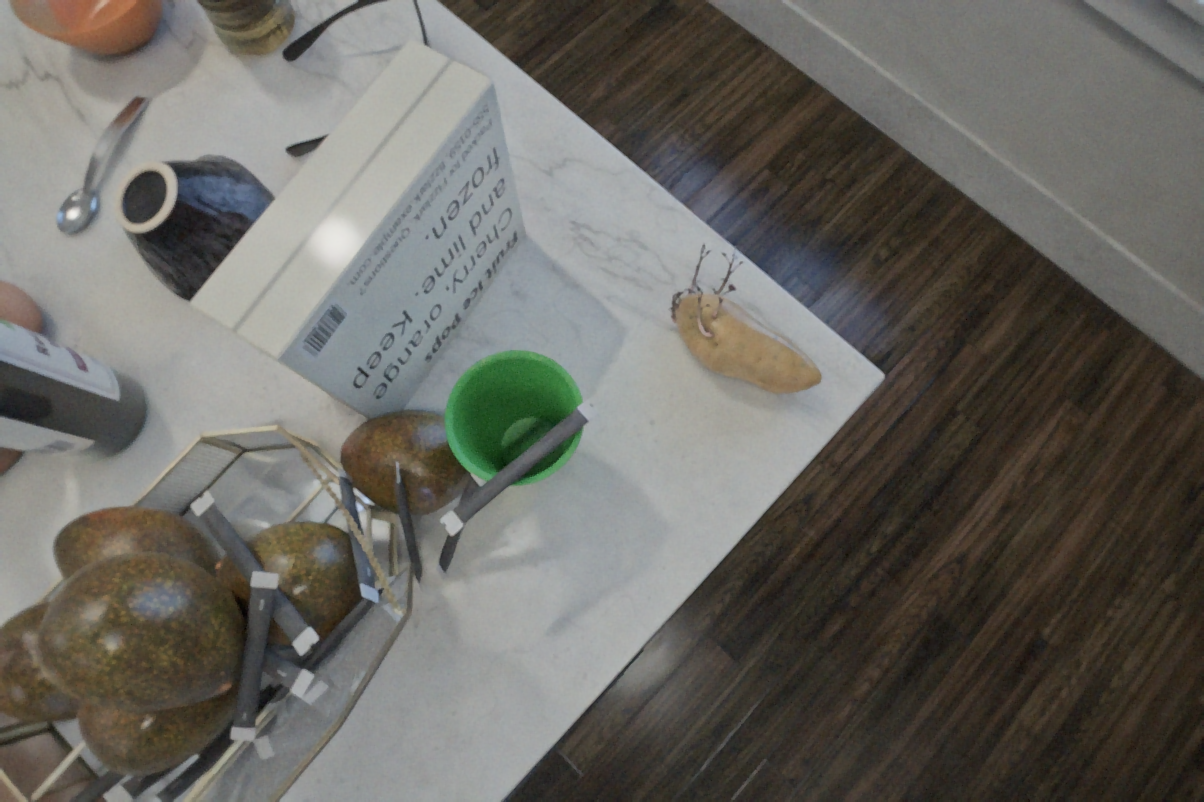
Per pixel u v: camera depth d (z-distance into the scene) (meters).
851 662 1.278
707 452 0.464
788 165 1.584
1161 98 1.119
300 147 0.514
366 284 0.340
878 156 1.592
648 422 0.470
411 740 0.413
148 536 0.358
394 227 0.335
